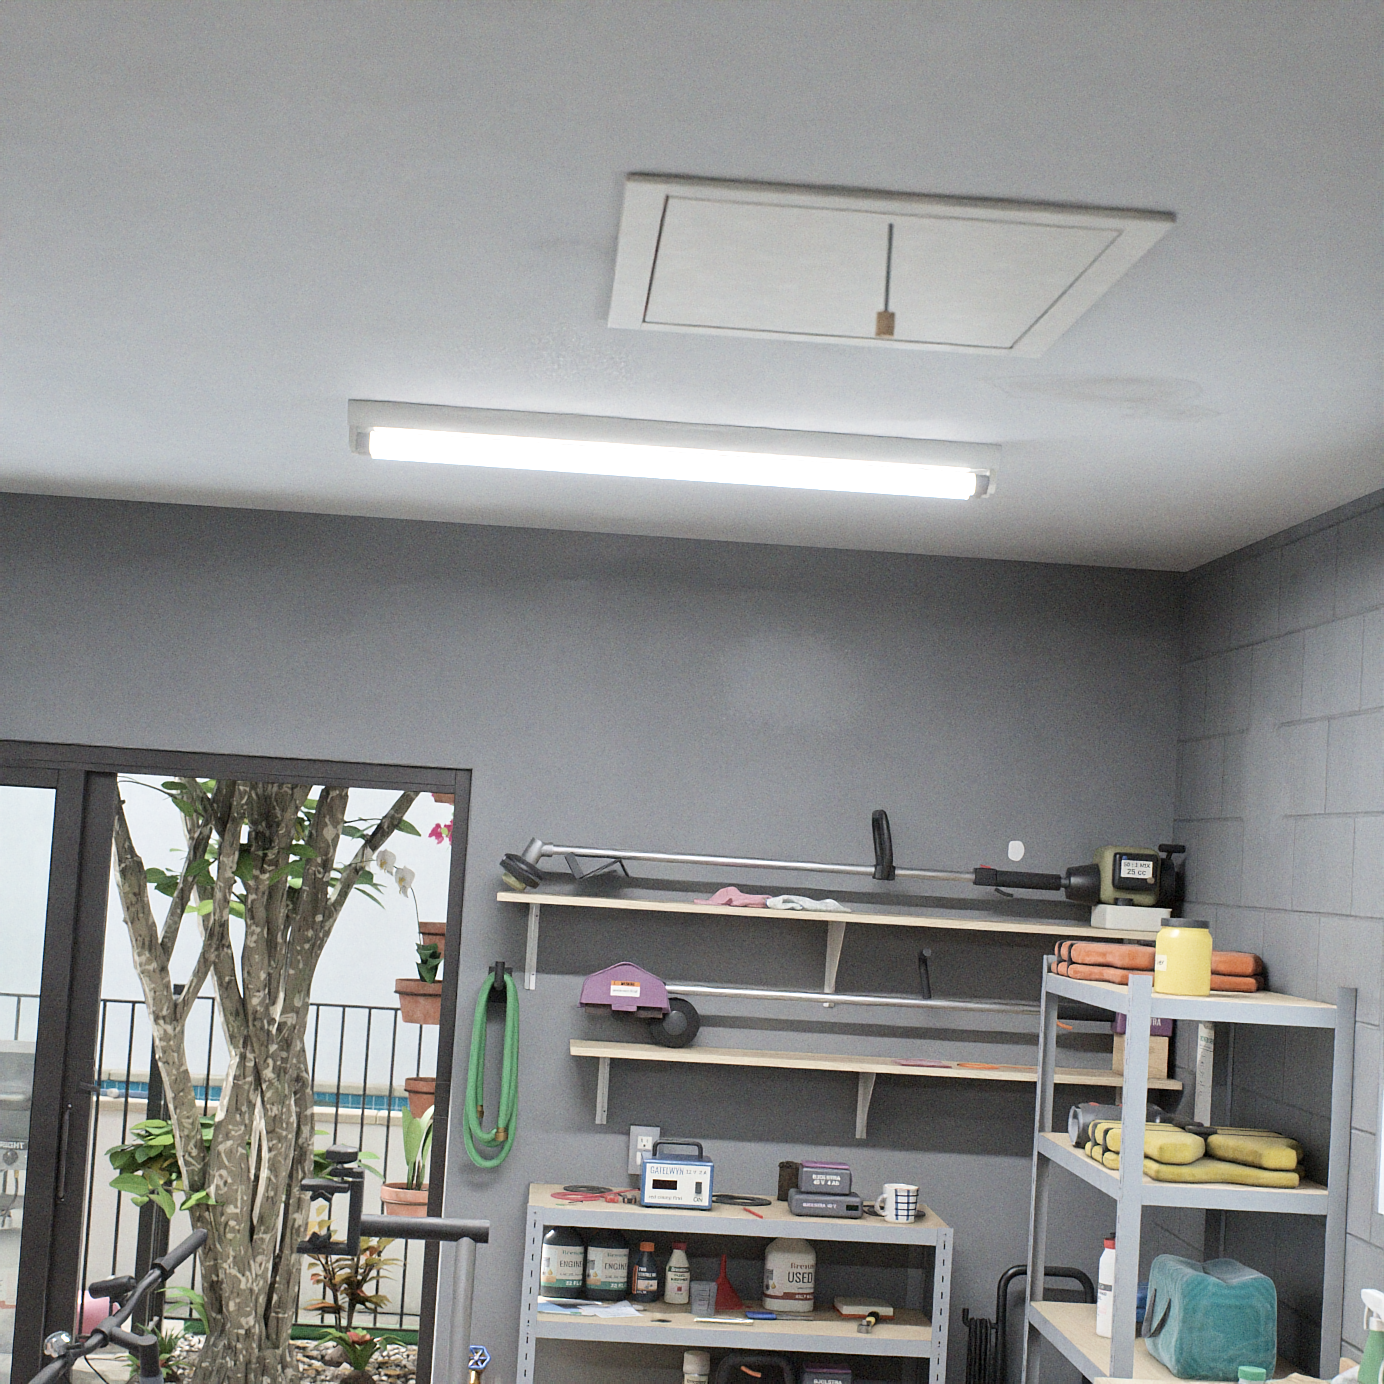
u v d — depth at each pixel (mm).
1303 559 5571
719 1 2421
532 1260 5994
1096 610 6601
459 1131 6431
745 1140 6469
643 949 6484
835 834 6528
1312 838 5375
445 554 6516
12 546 6456
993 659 6578
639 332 3990
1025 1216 6497
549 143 2947
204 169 3159
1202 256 3289
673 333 3981
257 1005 8004
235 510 6493
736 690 6536
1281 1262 5400
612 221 3295
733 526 6264
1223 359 3923
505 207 3256
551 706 6508
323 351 4309
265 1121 8111
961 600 6583
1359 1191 4927
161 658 6460
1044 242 3212
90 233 3543
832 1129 6483
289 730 6467
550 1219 6005
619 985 6323
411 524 6516
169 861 11273
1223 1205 4980
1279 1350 5374
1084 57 2520
